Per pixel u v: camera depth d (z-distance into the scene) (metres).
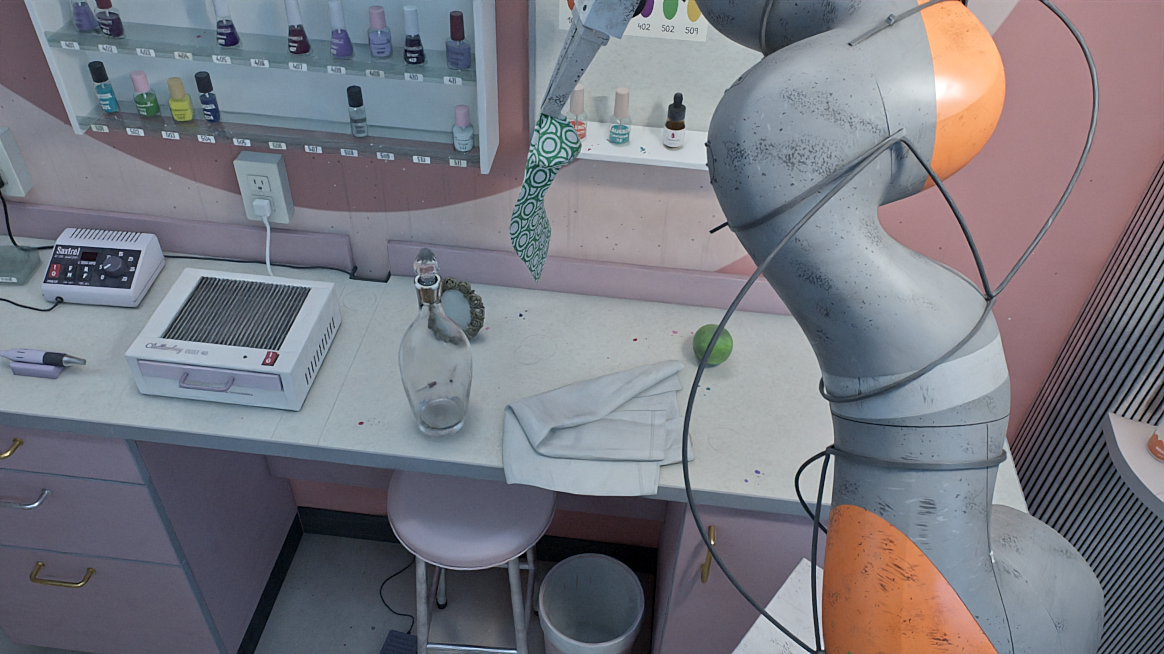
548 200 1.548
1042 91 1.328
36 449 1.469
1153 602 1.852
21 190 1.617
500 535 1.575
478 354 1.524
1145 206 1.405
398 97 1.433
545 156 1.079
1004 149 1.395
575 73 1.039
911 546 0.682
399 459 1.365
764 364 1.532
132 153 1.581
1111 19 1.252
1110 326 1.492
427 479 1.654
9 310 1.559
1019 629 0.684
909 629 0.680
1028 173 1.417
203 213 1.650
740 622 1.574
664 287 1.614
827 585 0.745
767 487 1.342
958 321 0.673
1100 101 1.329
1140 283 1.425
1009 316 1.602
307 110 1.467
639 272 1.598
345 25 1.363
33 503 1.521
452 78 1.313
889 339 0.670
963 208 1.470
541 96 1.406
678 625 1.603
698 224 1.546
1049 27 1.268
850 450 0.724
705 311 1.626
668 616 1.587
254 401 1.407
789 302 0.711
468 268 1.635
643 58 1.347
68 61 1.401
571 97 1.337
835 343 0.695
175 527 1.616
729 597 1.528
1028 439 1.727
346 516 2.208
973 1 1.256
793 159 0.650
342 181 1.570
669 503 1.865
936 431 0.676
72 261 1.569
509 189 1.542
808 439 1.414
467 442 1.383
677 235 1.566
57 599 1.786
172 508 1.598
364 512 2.203
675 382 1.486
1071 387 1.597
